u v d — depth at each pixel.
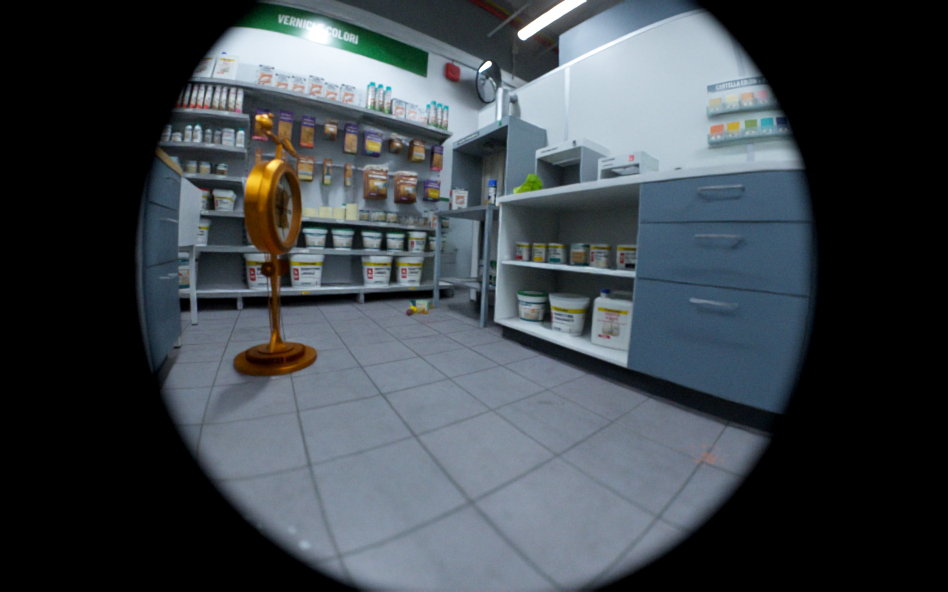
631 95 1.771
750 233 0.853
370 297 3.134
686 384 1.007
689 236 1.012
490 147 2.614
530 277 2.088
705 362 0.959
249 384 1.068
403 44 3.295
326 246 2.956
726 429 0.886
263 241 1.147
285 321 2.002
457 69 3.662
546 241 2.158
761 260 0.827
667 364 1.067
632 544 0.498
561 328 1.620
